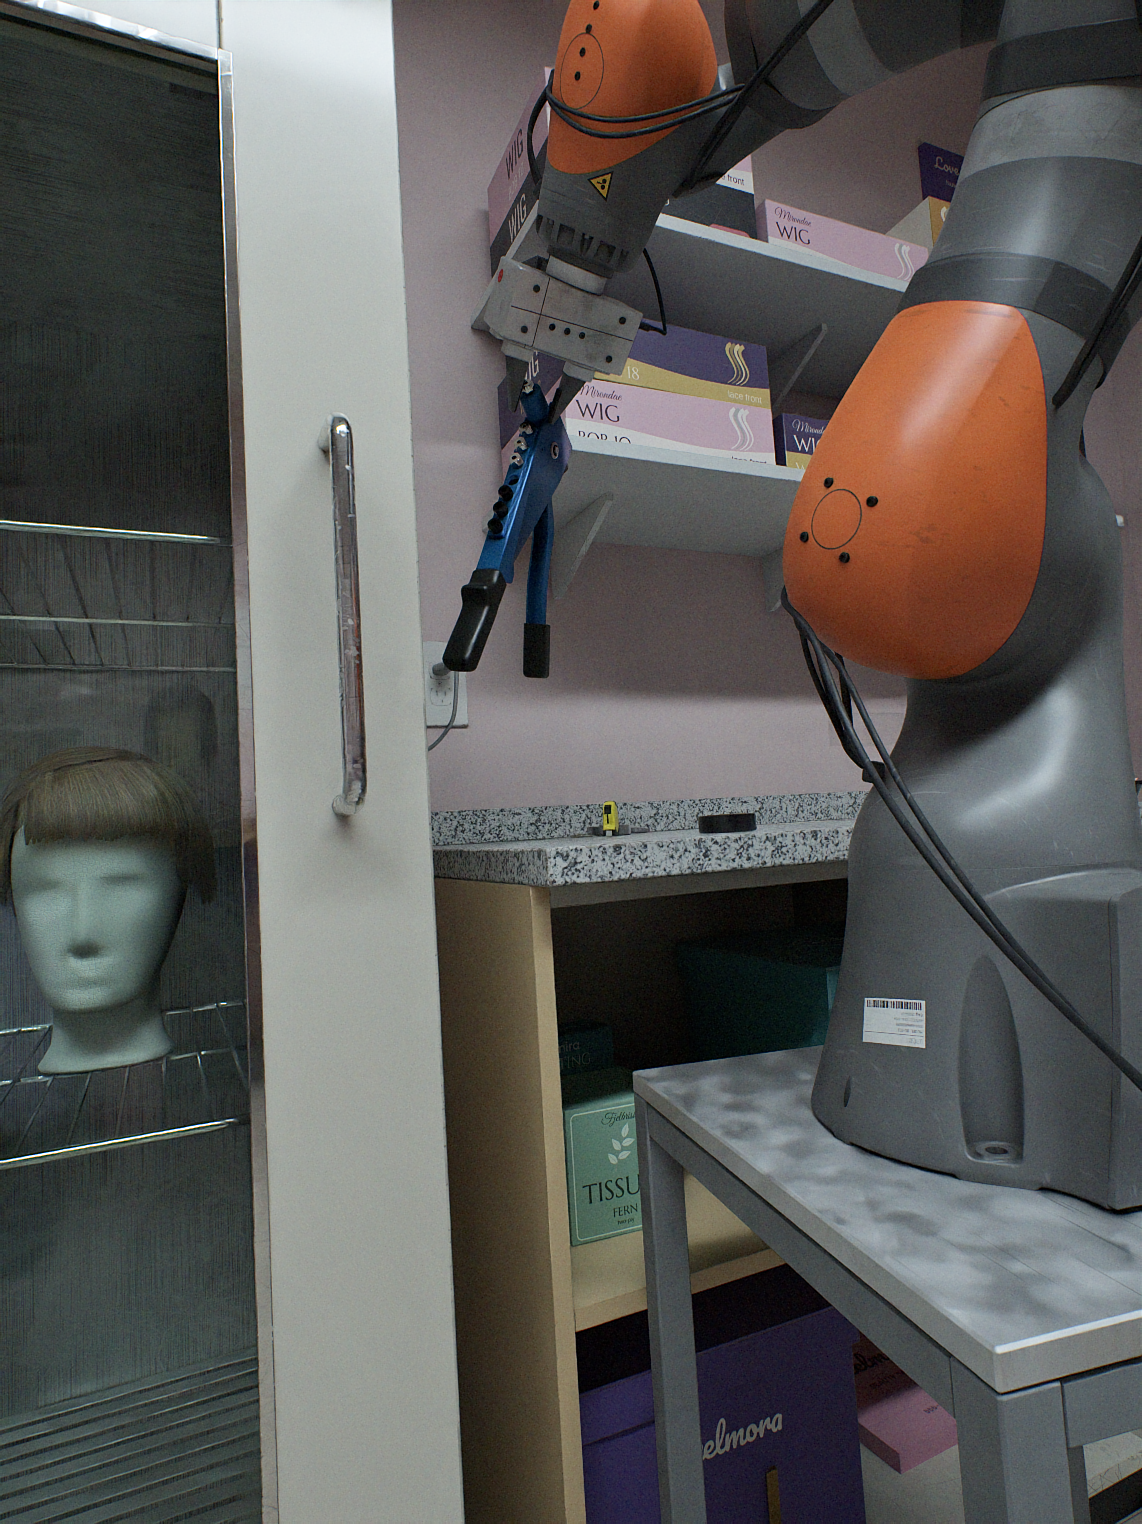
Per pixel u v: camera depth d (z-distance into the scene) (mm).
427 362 1350
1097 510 510
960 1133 460
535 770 1360
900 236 1523
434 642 1306
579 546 1307
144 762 824
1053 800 491
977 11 559
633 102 681
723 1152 530
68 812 754
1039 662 545
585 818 1365
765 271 1286
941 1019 484
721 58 1661
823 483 506
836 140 1768
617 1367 801
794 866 854
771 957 1003
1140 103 449
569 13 690
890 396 490
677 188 771
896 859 520
